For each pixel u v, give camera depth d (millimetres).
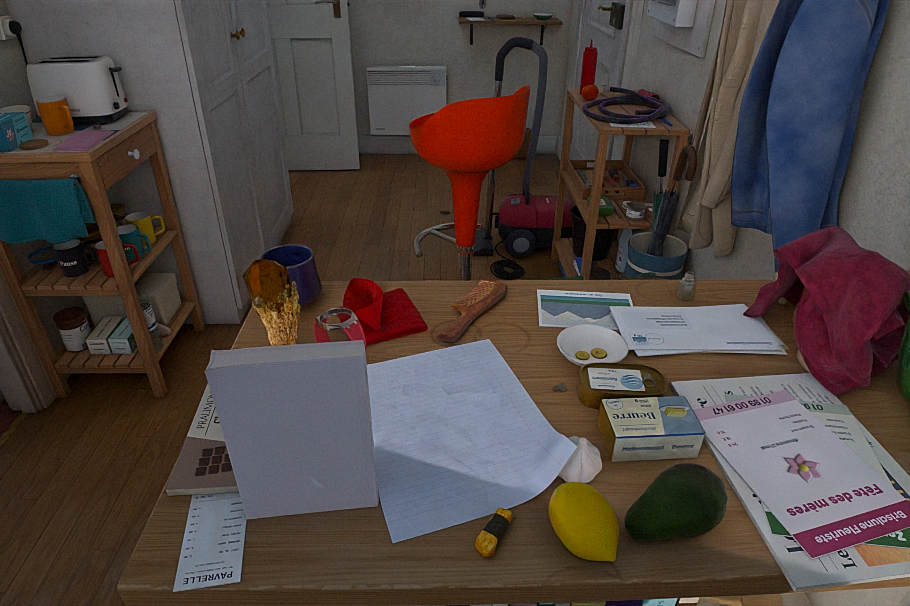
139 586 520
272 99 2815
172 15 1796
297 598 530
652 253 1943
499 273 2756
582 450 616
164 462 1762
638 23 2518
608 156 2956
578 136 3687
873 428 698
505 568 542
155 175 2006
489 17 3691
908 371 728
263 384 501
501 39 3882
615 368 755
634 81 2585
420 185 3721
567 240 2800
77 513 1597
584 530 525
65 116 1689
